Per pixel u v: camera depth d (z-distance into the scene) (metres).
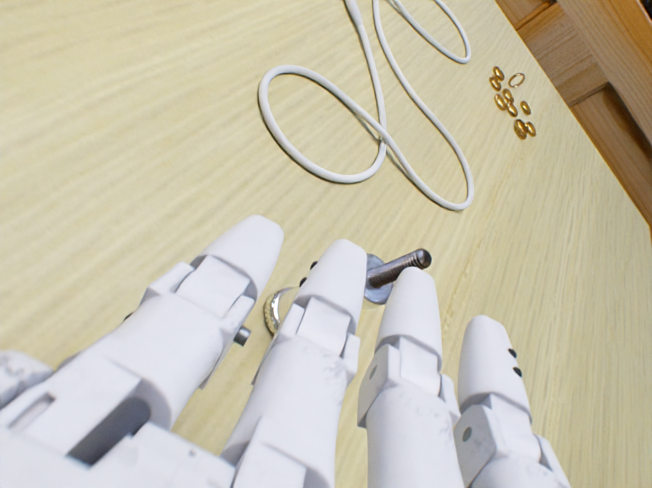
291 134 0.281
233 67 0.270
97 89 0.208
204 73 0.253
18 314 0.157
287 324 0.077
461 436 0.087
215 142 0.241
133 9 0.237
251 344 0.211
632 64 0.926
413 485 0.057
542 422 0.346
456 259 0.351
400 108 0.379
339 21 0.367
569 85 0.996
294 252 0.248
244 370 0.204
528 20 0.956
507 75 0.588
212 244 0.087
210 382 0.192
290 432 0.053
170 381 0.052
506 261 0.402
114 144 0.203
